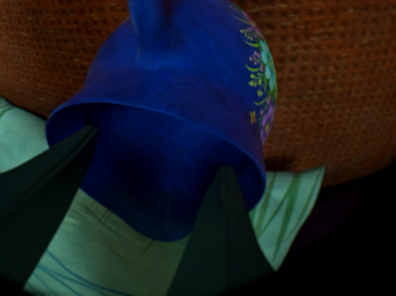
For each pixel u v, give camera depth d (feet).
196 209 0.361
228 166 0.178
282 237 0.364
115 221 0.528
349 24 0.483
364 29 0.468
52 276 0.529
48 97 1.004
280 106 0.639
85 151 0.182
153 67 0.314
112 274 0.450
